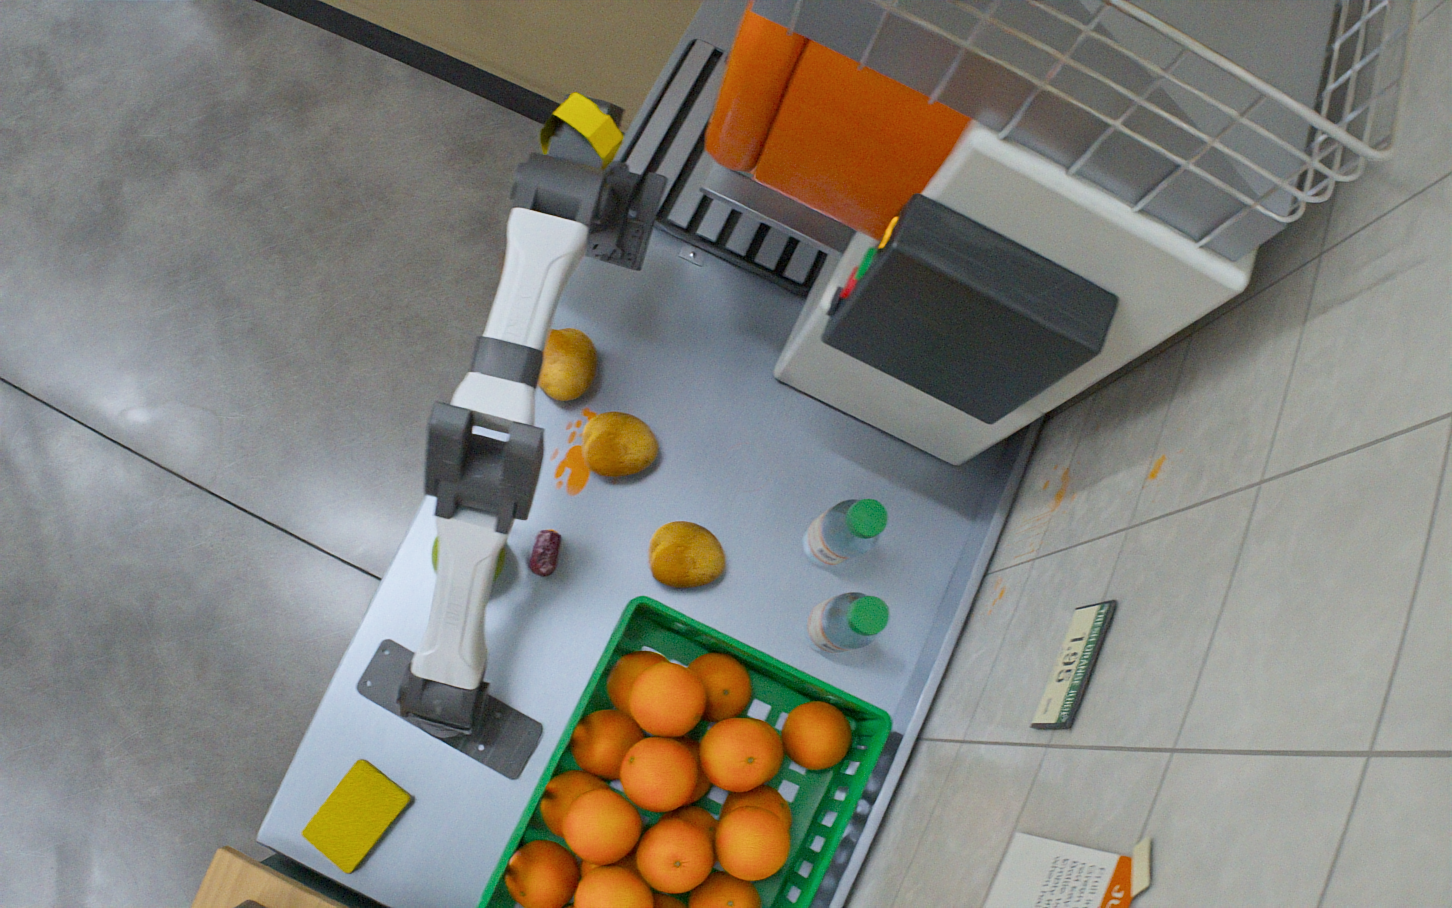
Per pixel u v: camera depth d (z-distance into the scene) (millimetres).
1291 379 779
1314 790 547
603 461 1248
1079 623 944
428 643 1054
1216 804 631
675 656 1268
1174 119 658
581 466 1300
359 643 1223
